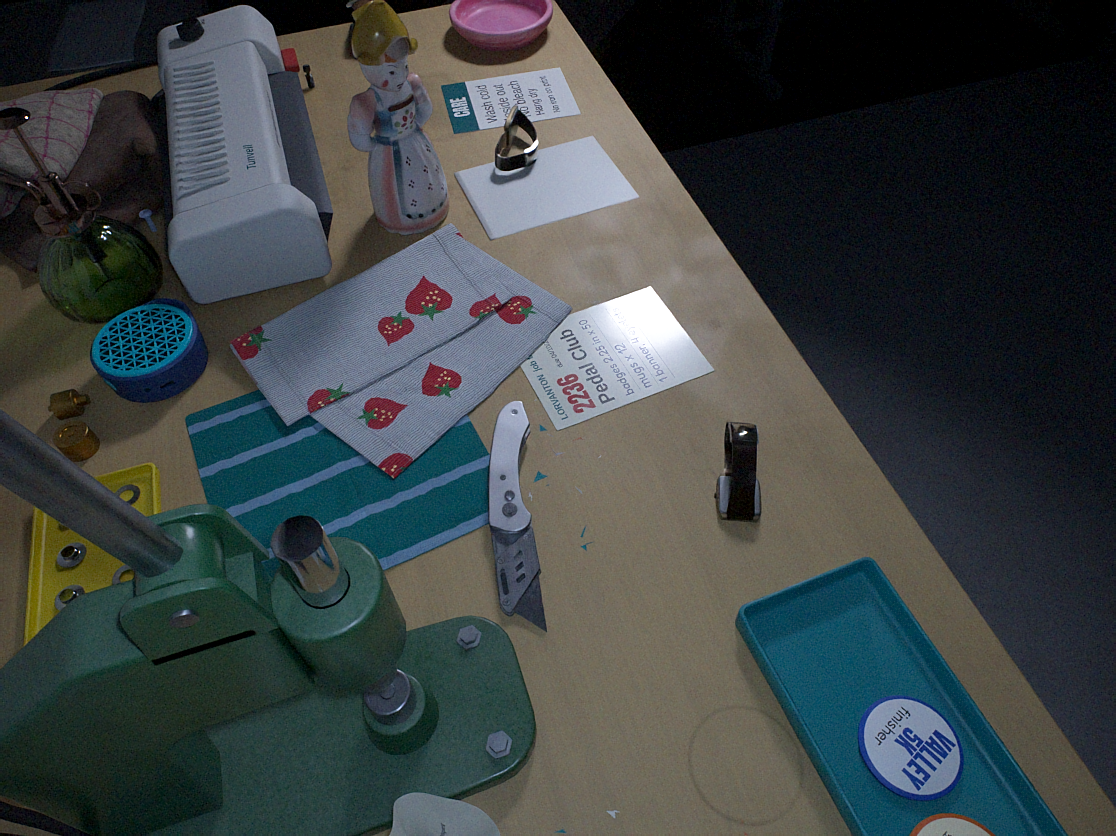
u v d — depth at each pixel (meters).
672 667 0.503
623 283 0.711
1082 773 0.459
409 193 0.720
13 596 0.545
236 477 0.597
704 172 2.256
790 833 0.445
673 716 0.485
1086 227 2.074
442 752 0.461
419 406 0.628
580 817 0.453
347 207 0.785
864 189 2.191
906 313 1.909
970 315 1.899
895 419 1.723
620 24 2.764
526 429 0.593
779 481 0.583
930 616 0.518
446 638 0.502
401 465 0.596
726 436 0.603
